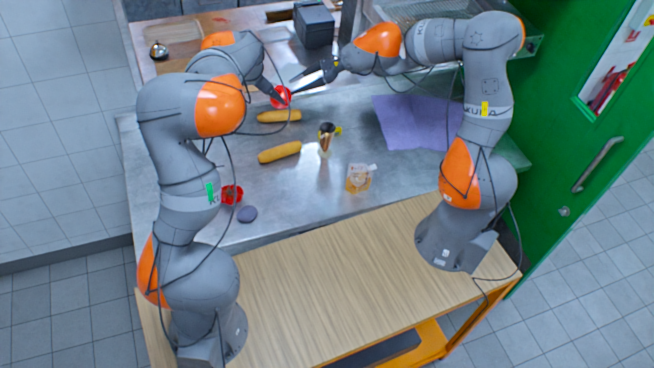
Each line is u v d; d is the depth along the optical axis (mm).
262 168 1860
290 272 1546
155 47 1991
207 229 1664
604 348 2410
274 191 1793
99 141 1968
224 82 954
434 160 1958
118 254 2560
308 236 1639
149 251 1039
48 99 1724
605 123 1679
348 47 1500
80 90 1746
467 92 1275
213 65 1045
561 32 1792
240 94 965
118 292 2420
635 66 1503
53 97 1726
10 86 1626
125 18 1609
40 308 2325
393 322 1461
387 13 1782
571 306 2559
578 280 2669
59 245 2393
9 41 1501
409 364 2151
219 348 1282
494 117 1249
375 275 1562
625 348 2416
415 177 1891
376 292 1523
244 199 1759
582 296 2604
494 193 1265
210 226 1673
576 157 1851
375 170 1898
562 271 2701
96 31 1590
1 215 2086
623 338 2452
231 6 3702
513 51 1212
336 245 1624
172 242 1016
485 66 1181
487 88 1217
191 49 2083
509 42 1169
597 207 3035
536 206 2147
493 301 1747
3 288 2373
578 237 2867
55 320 2294
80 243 2441
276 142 1955
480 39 1155
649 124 1501
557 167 1967
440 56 1325
